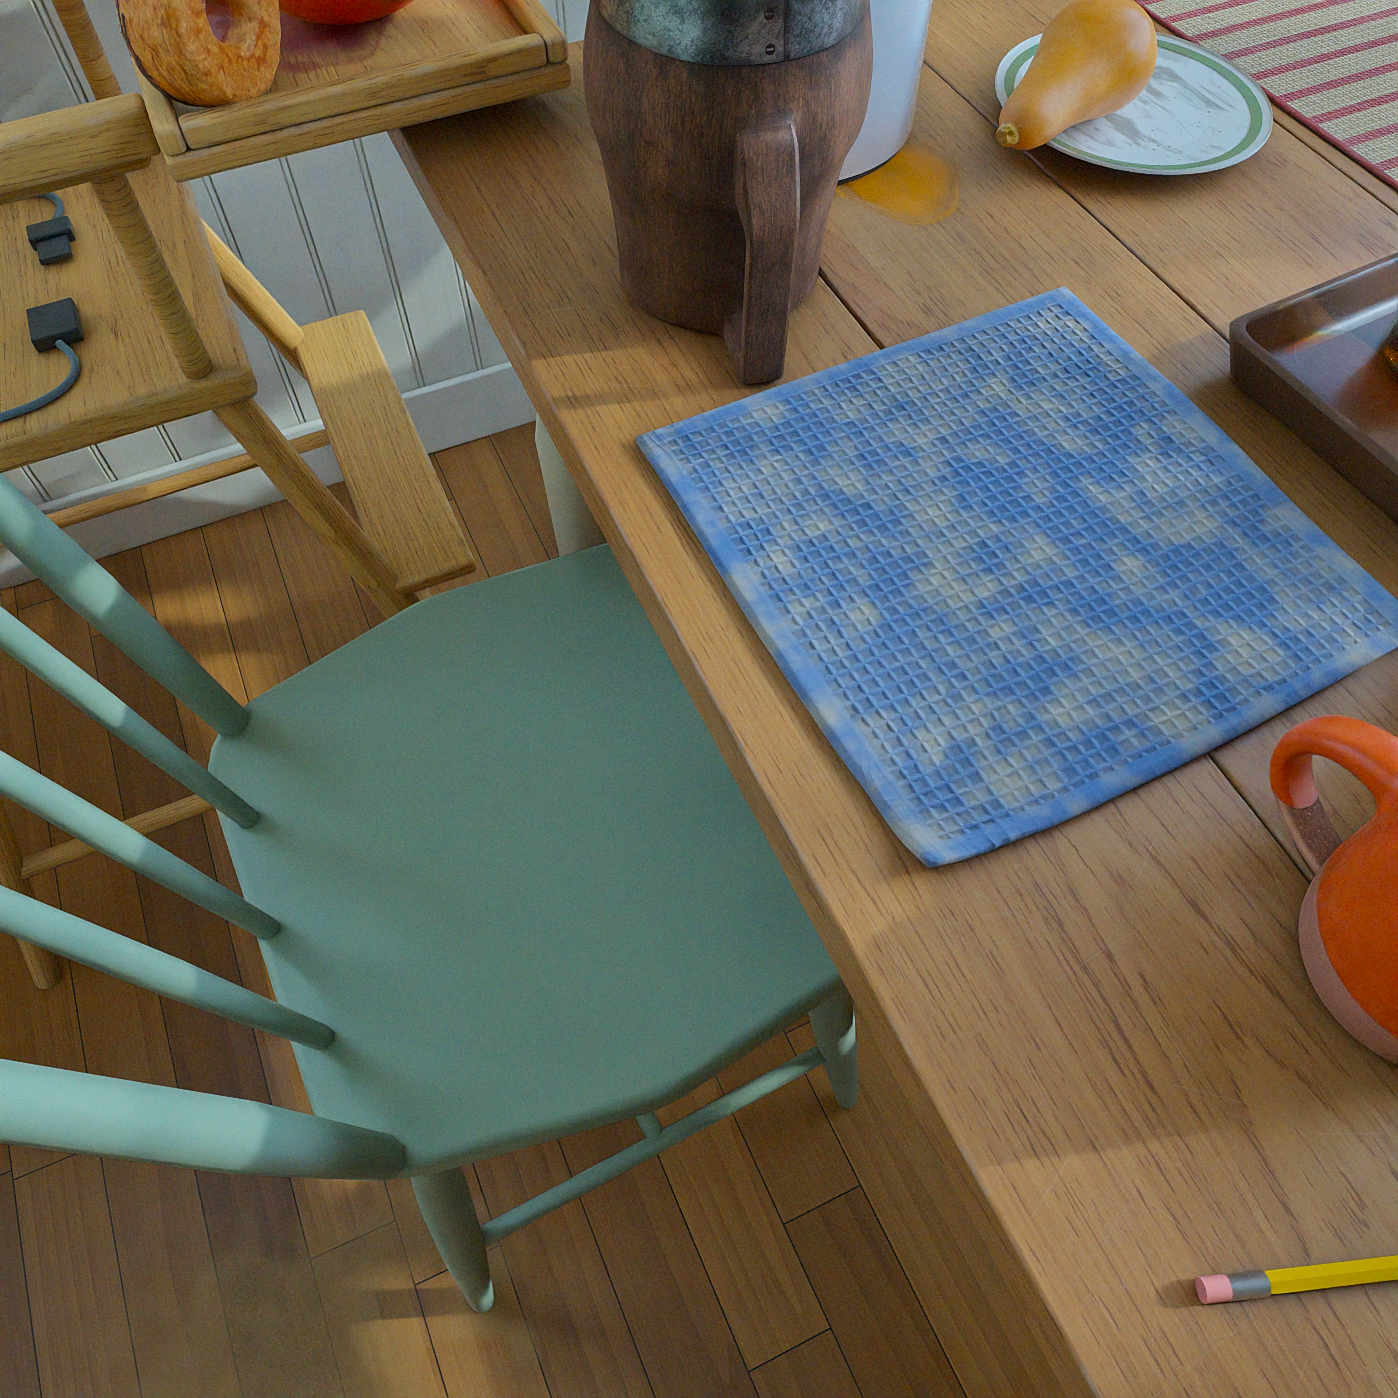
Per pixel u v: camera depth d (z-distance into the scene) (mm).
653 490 503
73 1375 946
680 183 472
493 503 1500
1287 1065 364
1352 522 495
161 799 1254
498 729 771
